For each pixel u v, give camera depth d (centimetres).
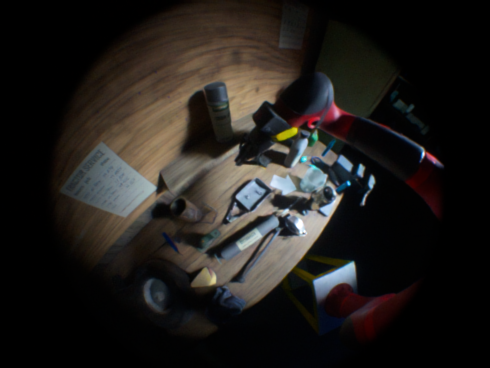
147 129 24.7
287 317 89.8
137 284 31.0
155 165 34.7
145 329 26.6
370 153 18.5
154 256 44.2
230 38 18.2
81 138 11.5
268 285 40.2
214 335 76.8
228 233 49.6
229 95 35.3
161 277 33.6
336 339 64.0
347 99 43.9
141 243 46.4
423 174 8.4
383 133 14.2
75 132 9.6
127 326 24.7
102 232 28.4
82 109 8.6
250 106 46.4
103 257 34.5
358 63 25.3
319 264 114.1
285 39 24.7
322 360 50.4
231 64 25.7
